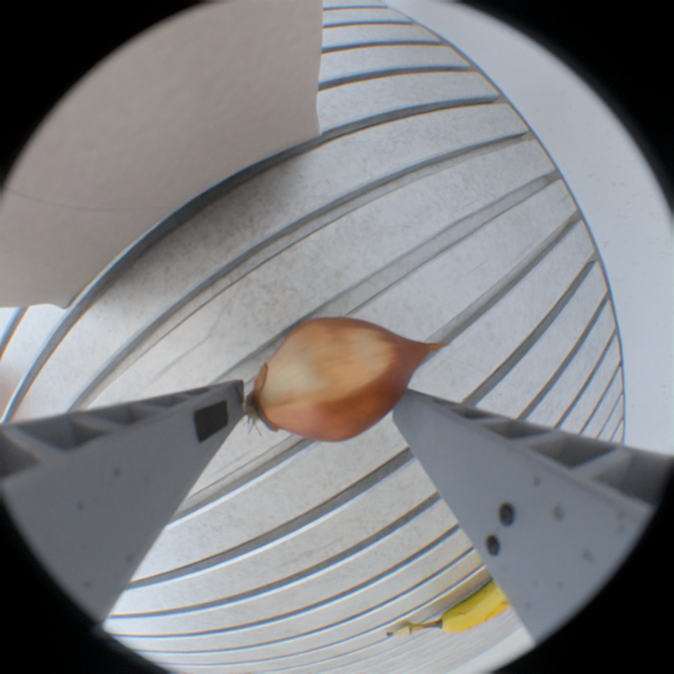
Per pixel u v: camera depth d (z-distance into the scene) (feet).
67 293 0.207
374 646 0.423
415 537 0.394
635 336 0.418
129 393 0.311
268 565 0.357
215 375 0.330
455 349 0.378
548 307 0.409
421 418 0.227
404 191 0.353
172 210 0.244
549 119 0.328
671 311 0.264
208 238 0.317
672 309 0.259
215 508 0.339
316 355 0.223
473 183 0.370
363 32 0.317
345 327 0.244
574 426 0.450
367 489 0.377
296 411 0.228
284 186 0.327
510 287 0.406
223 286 0.362
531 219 0.394
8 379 0.255
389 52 0.331
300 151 0.364
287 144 0.268
